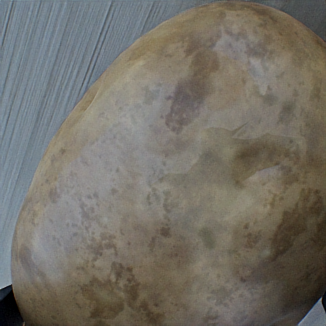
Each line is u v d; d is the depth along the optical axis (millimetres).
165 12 136
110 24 140
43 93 153
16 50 148
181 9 135
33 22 143
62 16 141
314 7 129
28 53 148
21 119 159
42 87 152
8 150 165
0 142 164
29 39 146
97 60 146
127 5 137
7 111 158
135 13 137
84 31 142
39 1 140
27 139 162
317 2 129
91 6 138
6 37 146
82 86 150
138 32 140
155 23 138
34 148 164
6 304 121
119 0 136
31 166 167
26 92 154
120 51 143
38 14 142
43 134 160
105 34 141
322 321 180
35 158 165
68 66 148
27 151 164
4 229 182
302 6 130
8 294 122
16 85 153
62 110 155
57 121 157
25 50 147
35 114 157
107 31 141
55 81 151
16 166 168
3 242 186
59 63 148
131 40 141
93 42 143
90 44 144
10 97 156
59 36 144
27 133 161
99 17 139
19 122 160
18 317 130
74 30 142
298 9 130
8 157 167
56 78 150
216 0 132
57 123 158
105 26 140
